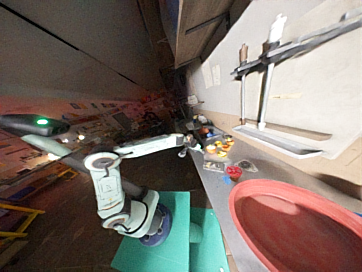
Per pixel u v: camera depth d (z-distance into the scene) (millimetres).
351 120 214
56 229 1304
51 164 2791
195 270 631
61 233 1222
